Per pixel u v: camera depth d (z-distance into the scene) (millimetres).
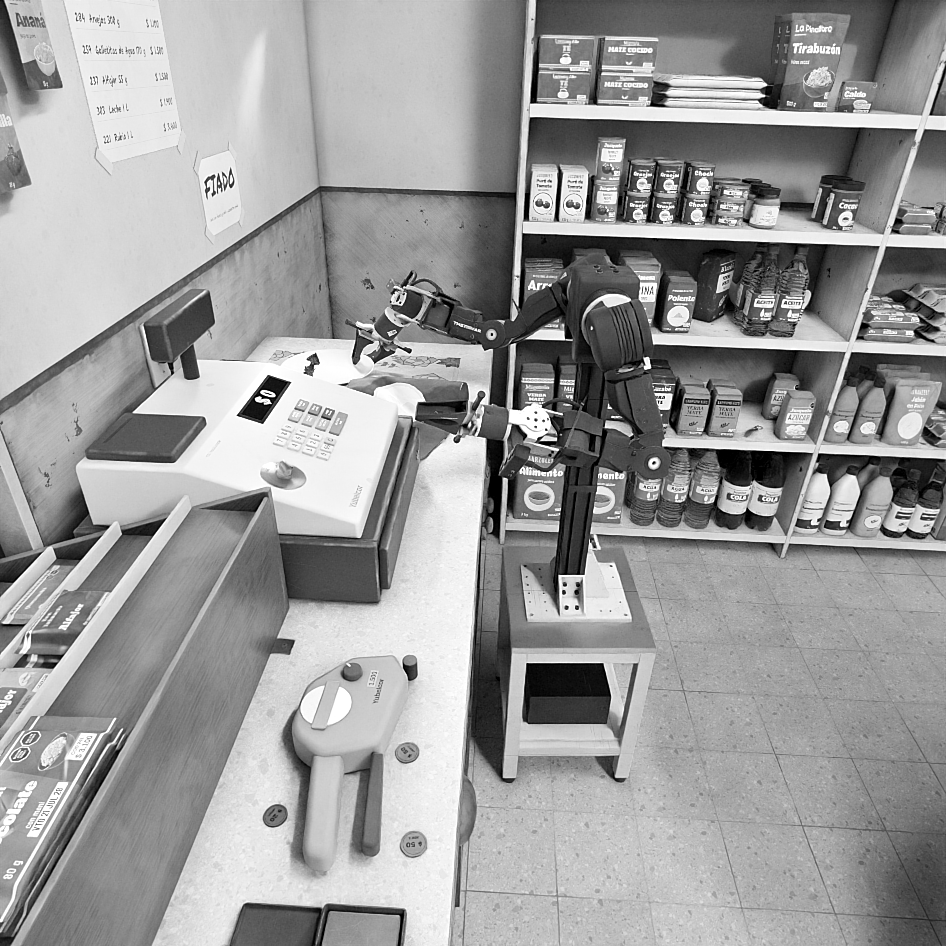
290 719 780
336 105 2153
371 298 2467
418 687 824
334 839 631
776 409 2430
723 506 2494
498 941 1428
